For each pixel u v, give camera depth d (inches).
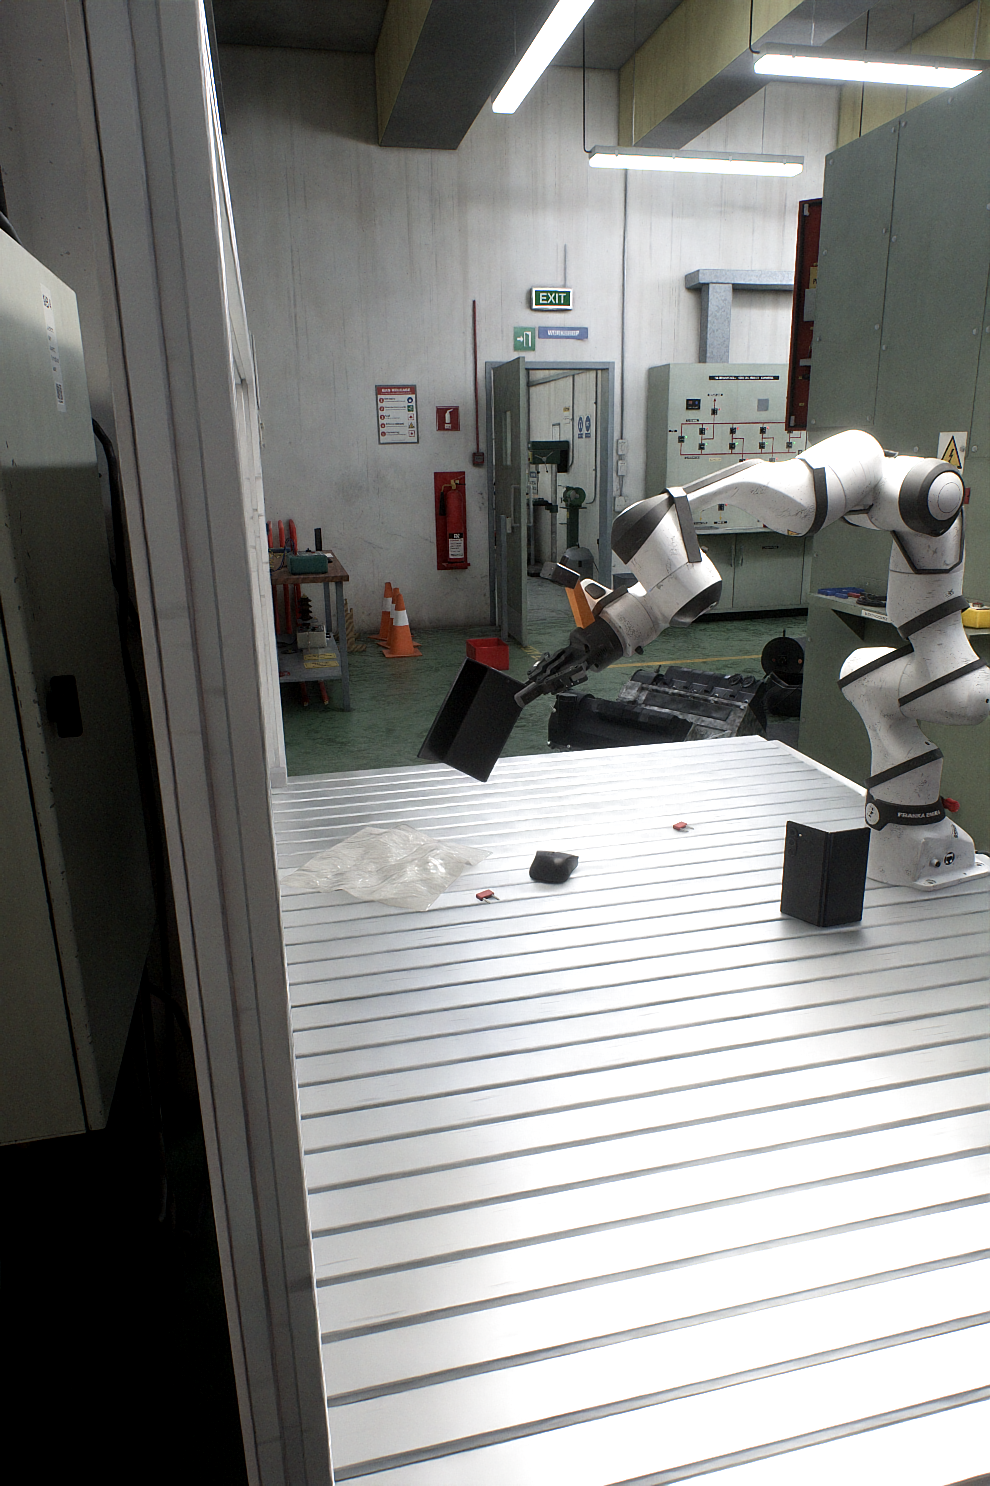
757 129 301.29
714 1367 30.57
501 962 55.20
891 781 62.97
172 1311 66.24
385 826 75.72
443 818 77.14
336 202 280.48
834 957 55.03
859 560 130.29
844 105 302.33
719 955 55.50
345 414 297.13
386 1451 28.17
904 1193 37.54
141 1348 53.06
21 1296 63.27
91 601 45.61
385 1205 37.47
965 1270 33.97
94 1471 45.99
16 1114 38.38
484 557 319.22
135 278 14.18
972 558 109.10
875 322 122.69
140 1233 55.65
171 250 14.49
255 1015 18.29
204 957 17.35
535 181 290.99
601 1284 34.16
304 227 280.40
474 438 307.88
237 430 15.44
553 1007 50.63
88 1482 46.03
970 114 103.71
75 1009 37.73
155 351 14.50
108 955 42.78
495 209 290.64
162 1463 56.15
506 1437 28.85
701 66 236.75
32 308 38.32
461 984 53.36
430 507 310.75
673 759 90.69
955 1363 30.52
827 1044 47.03
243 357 56.75
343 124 275.37
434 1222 36.60
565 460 442.46
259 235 278.35
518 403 270.76
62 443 41.96
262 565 81.00
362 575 311.83
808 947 56.18
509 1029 48.78
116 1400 46.51
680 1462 27.70
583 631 54.92
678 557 51.64
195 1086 87.68
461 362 300.60
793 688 210.02
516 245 294.79
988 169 101.86
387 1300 33.24
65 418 43.03
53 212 66.73
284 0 239.09
